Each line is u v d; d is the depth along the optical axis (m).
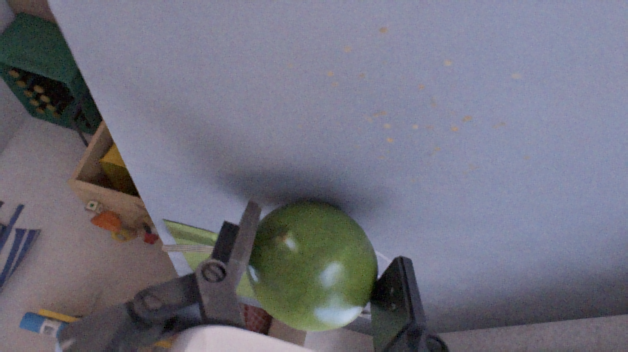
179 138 0.177
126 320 0.122
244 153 0.175
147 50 0.128
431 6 0.091
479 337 0.385
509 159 0.135
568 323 0.290
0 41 1.427
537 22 0.088
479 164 0.141
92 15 0.120
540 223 0.169
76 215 1.644
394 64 0.109
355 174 0.169
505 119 0.118
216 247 0.157
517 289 0.253
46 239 1.584
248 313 1.125
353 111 0.131
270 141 0.161
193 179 0.216
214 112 0.151
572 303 0.252
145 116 0.167
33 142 1.731
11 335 1.431
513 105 0.112
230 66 0.126
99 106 0.168
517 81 0.104
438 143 0.136
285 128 0.150
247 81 0.130
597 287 0.218
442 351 0.155
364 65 0.112
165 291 0.133
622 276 0.198
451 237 0.204
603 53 0.091
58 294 1.514
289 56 0.115
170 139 0.180
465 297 0.297
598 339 0.263
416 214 0.190
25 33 1.461
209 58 0.124
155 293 0.128
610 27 0.085
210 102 0.146
